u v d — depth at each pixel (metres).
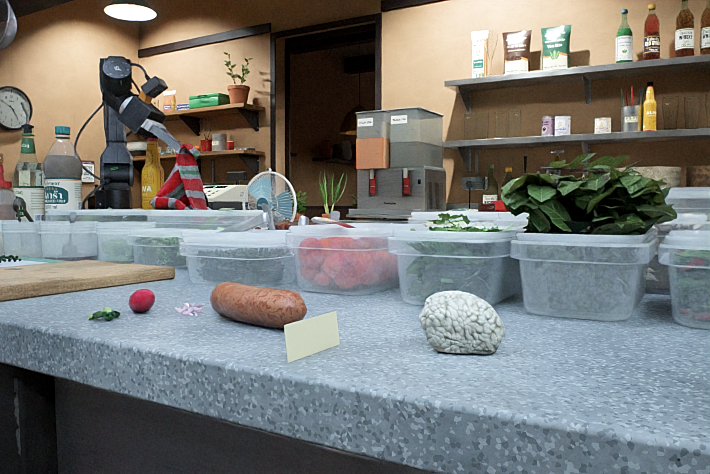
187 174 1.246
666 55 2.785
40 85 3.949
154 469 0.495
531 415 0.282
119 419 0.515
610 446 0.261
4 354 0.510
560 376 0.346
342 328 0.483
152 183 1.464
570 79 2.951
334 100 7.104
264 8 3.994
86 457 0.543
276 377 0.356
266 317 0.470
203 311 0.558
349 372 0.356
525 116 3.141
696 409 0.286
